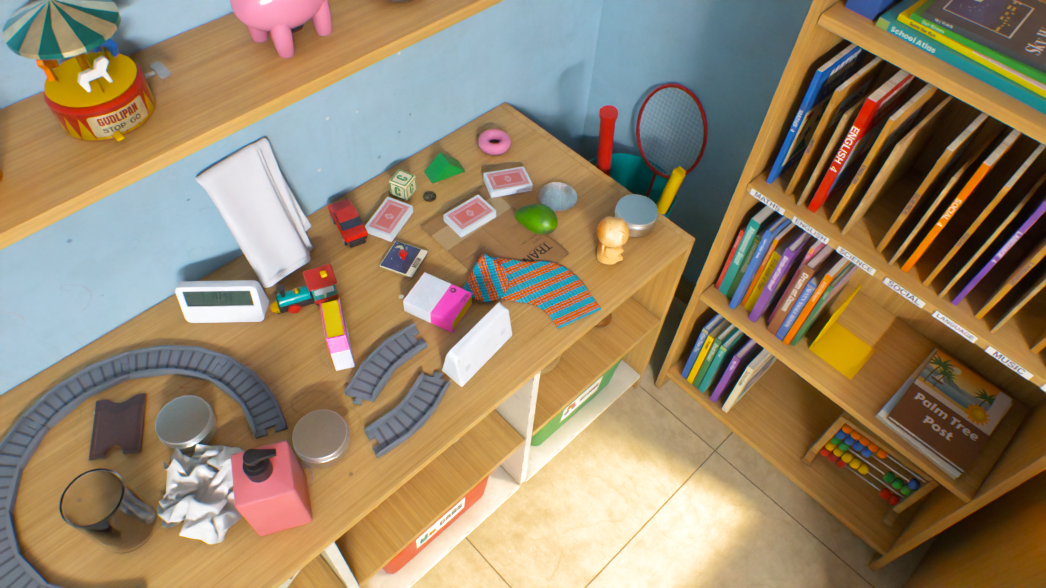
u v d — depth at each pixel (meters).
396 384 1.162
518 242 1.349
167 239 1.169
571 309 1.261
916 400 1.351
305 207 1.357
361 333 1.218
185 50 0.942
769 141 1.180
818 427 1.705
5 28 0.751
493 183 1.416
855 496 1.604
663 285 1.512
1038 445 1.161
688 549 1.615
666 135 1.723
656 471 1.724
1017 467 1.172
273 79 0.913
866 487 1.618
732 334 1.602
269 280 1.242
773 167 1.217
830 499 1.598
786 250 1.295
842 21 0.964
